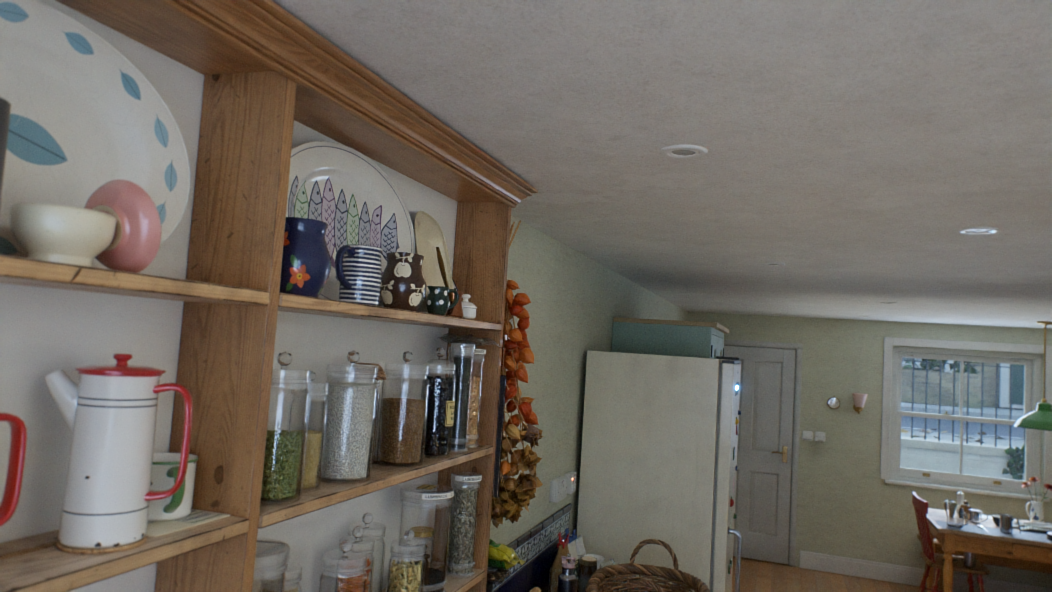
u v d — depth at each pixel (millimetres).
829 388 7065
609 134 1534
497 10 999
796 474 7081
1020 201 1905
